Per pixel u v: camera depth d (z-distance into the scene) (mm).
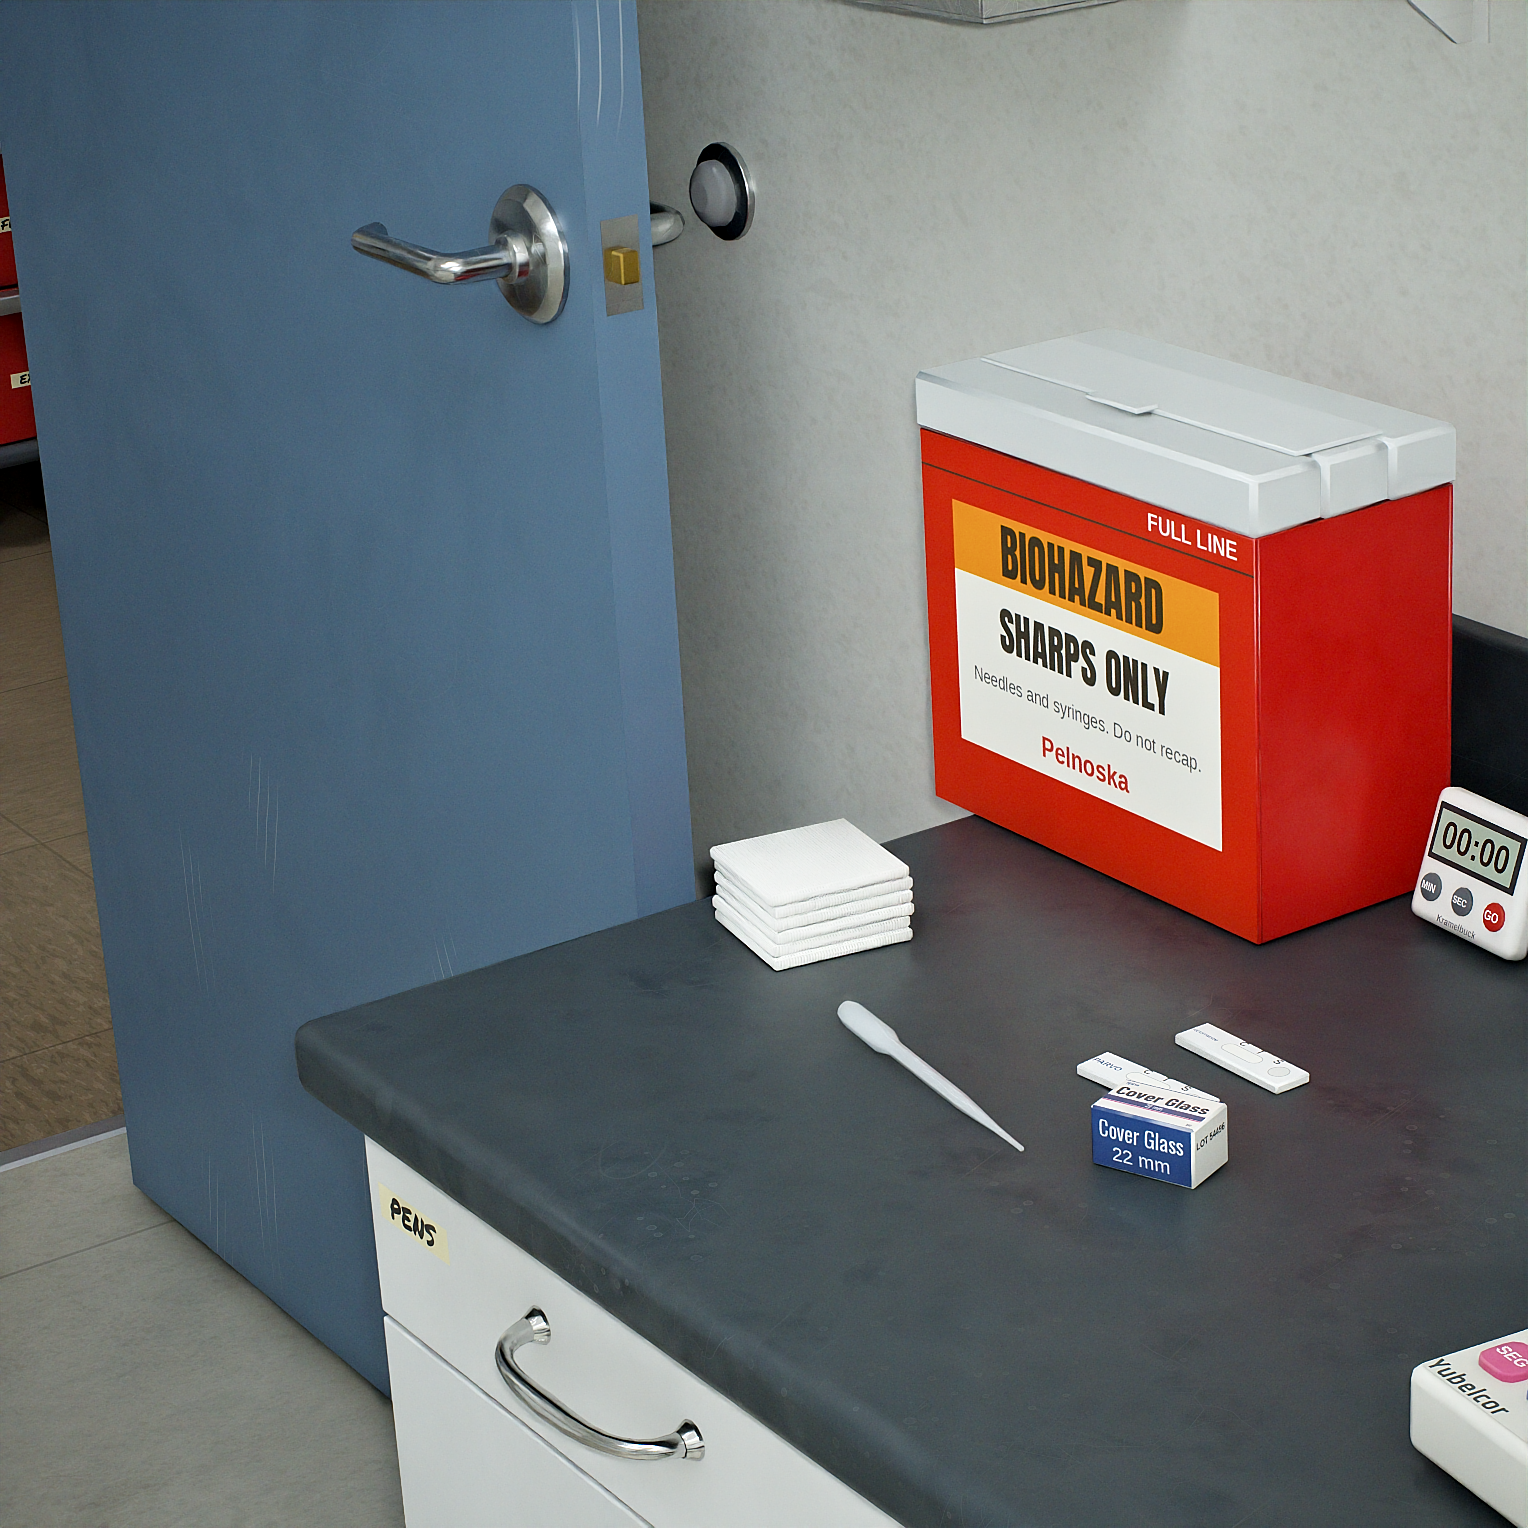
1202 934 1812
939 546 1935
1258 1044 1694
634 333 2260
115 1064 3550
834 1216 1563
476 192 2325
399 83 2375
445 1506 1849
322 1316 2992
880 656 2403
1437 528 1783
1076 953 1799
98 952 3804
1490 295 1855
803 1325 1479
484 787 2517
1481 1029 1695
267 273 2606
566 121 2212
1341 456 1735
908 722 2394
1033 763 1912
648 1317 1531
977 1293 1495
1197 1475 1360
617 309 2248
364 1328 2925
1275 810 1773
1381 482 1752
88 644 3062
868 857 1822
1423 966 1762
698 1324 1498
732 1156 1620
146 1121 3221
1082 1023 1725
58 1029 3632
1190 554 1761
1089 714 1860
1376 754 1801
